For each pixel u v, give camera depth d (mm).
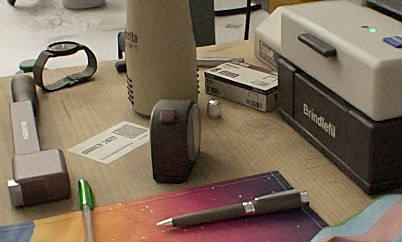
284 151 747
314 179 691
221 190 676
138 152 759
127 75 843
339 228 604
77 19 1600
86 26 1547
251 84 846
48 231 624
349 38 669
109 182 702
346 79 662
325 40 689
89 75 962
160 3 783
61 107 880
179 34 802
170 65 806
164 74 809
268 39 962
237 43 1079
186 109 688
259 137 780
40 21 1598
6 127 833
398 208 595
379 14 736
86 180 690
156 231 617
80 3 1675
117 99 896
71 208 660
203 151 755
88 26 1547
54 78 974
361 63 631
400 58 617
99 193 683
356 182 674
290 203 630
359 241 549
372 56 623
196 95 852
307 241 594
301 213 633
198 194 671
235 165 724
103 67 1006
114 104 882
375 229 585
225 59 985
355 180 674
